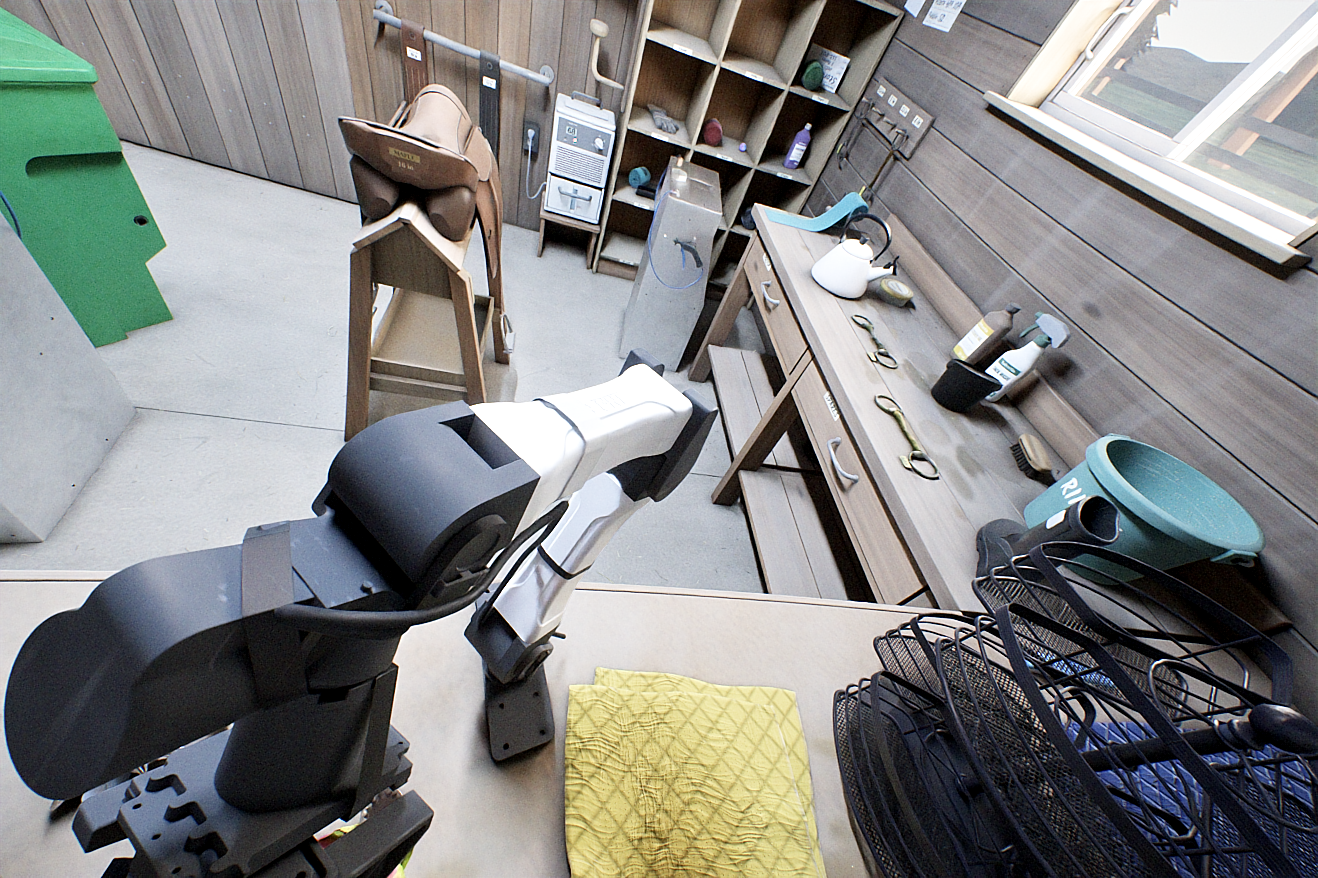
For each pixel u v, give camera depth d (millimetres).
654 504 2014
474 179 1292
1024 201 1614
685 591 778
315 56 2333
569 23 2492
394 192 1265
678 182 2136
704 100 2478
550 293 2788
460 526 228
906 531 1055
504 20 2472
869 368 1419
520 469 256
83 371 1474
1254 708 456
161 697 179
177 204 2367
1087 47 1639
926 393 1413
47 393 1371
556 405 308
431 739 573
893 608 879
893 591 1115
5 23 1414
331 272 2370
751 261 2075
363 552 243
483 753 578
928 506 1089
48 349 1367
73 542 1413
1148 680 486
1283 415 1062
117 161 1622
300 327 2099
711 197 2135
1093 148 1439
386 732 274
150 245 1784
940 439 1277
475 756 574
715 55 2407
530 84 2646
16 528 1348
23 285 1298
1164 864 378
